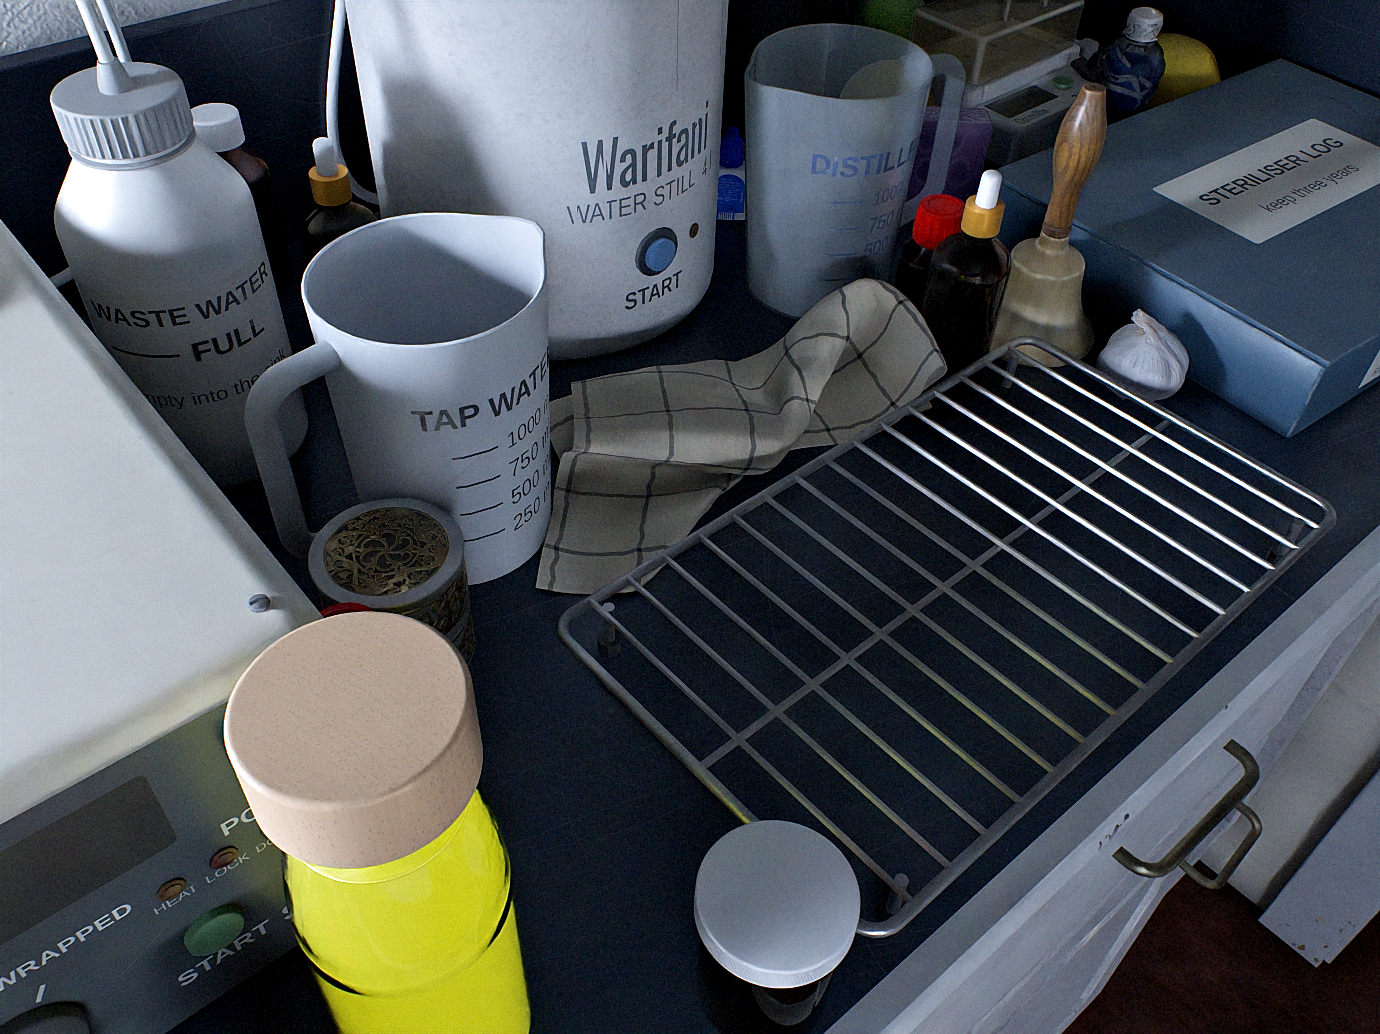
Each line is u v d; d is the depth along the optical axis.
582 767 0.507
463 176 0.621
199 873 0.367
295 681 0.292
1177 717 0.535
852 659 0.516
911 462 0.654
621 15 0.568
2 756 0.309
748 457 0.616
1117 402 0.697
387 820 0.276
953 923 0.461
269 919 0.406
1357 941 1.373
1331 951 1.320
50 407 0.409
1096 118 0.638
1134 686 0.547
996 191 0.618
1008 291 0.716
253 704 0.287
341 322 0.541
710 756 0.482
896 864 0.479
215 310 0.551
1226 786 0.876
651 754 0.513
